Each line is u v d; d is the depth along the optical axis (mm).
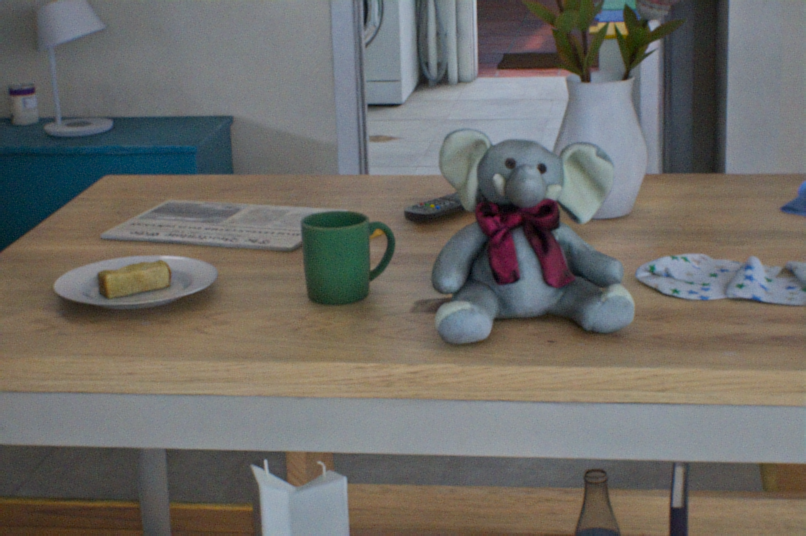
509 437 1743
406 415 1753
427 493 2623
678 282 1907
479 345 1741
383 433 1763
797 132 3730
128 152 4270
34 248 2188
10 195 4368
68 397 1807
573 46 2155
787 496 2555
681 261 1959
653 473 3238
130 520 3120
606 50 5450
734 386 1647
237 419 1784
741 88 3720
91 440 1819
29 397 1815
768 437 1700
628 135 2185
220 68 4615
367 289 1912
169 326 1844
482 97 7199
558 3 2126
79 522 3120
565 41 2186
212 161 4425
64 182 4334
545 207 1802
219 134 4462
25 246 2200
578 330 1777
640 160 2197
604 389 1669
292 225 2230
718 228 2155
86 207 2398
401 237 2171
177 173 4279
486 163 1820
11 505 3208
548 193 1798
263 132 4650
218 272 2045
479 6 10160
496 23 9410
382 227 1919
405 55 7117
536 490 2613
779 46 3681
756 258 1923
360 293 1900
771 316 1797
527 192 1740
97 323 1865
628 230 2162
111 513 3154
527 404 1729
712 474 3223
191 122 4535
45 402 1813
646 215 2233
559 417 1728
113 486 3278
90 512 3162
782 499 2547
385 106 7082
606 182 1856
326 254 1873
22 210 4375
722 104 3975
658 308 1840
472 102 7095
